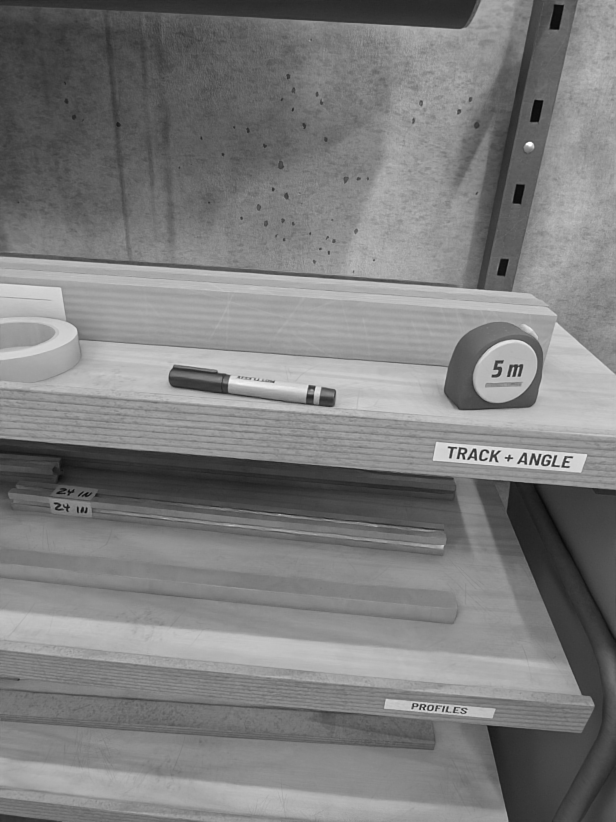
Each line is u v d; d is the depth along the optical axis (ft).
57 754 2.398
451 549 2.361
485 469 1.275
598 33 2.210
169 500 2.400
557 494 2.336
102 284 1.612
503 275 2.620
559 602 2.343
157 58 2.357
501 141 2.424
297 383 1.381
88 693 2.671
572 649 2.205
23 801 2.181
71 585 2.045
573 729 1.720
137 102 2.444
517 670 1.823
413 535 2.283
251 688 1.724
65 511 2.398
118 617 1.925
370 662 1.820
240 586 1.988
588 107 2.338
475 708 1.698
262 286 1.674
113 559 2.072
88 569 2.017
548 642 1.936
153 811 2.173
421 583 2.166
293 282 1.739
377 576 2.187
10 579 2.052
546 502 2.480
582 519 2.075
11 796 2.186
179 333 1.673
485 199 2.544
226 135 2.487
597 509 1.939
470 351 1.346
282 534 2.345
